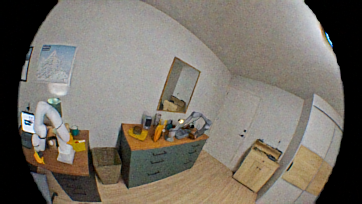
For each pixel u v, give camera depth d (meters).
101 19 0.537
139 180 1.079
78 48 0.527
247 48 1.097
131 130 1.072
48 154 0.231
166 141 1.190
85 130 0.848
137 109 1.280
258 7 0.350
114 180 0.973
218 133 2.743
